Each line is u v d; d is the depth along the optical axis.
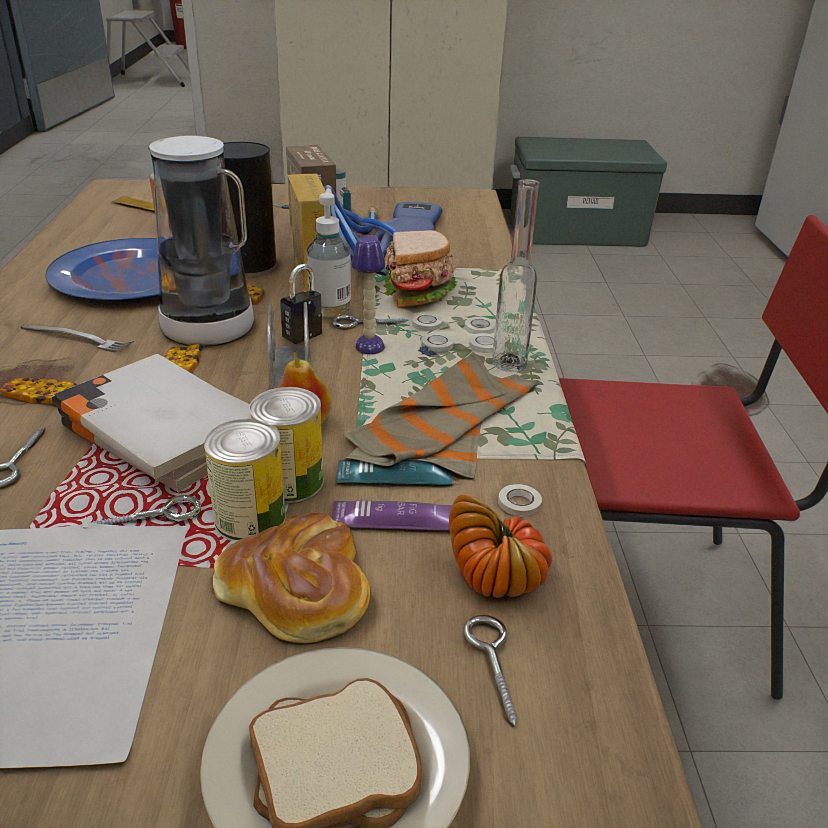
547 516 0.887
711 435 1.566
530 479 0.941
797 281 1.511
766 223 3.685
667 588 1.859
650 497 1.399
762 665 1.681
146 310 1.276
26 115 4.883
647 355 2.794
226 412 0.955
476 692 0.690
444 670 0.708
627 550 1.962
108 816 0.589
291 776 0.585
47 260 1.428
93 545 0.823
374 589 0.787
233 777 0.599
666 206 4.032
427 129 3.408
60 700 0.669
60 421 1.011
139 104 5.625
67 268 1.360
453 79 3.303
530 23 3.576
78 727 0.649
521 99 3.748
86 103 5.383
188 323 1.158
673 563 1.929
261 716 0.626
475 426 1.027
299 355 1.162
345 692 0.648
